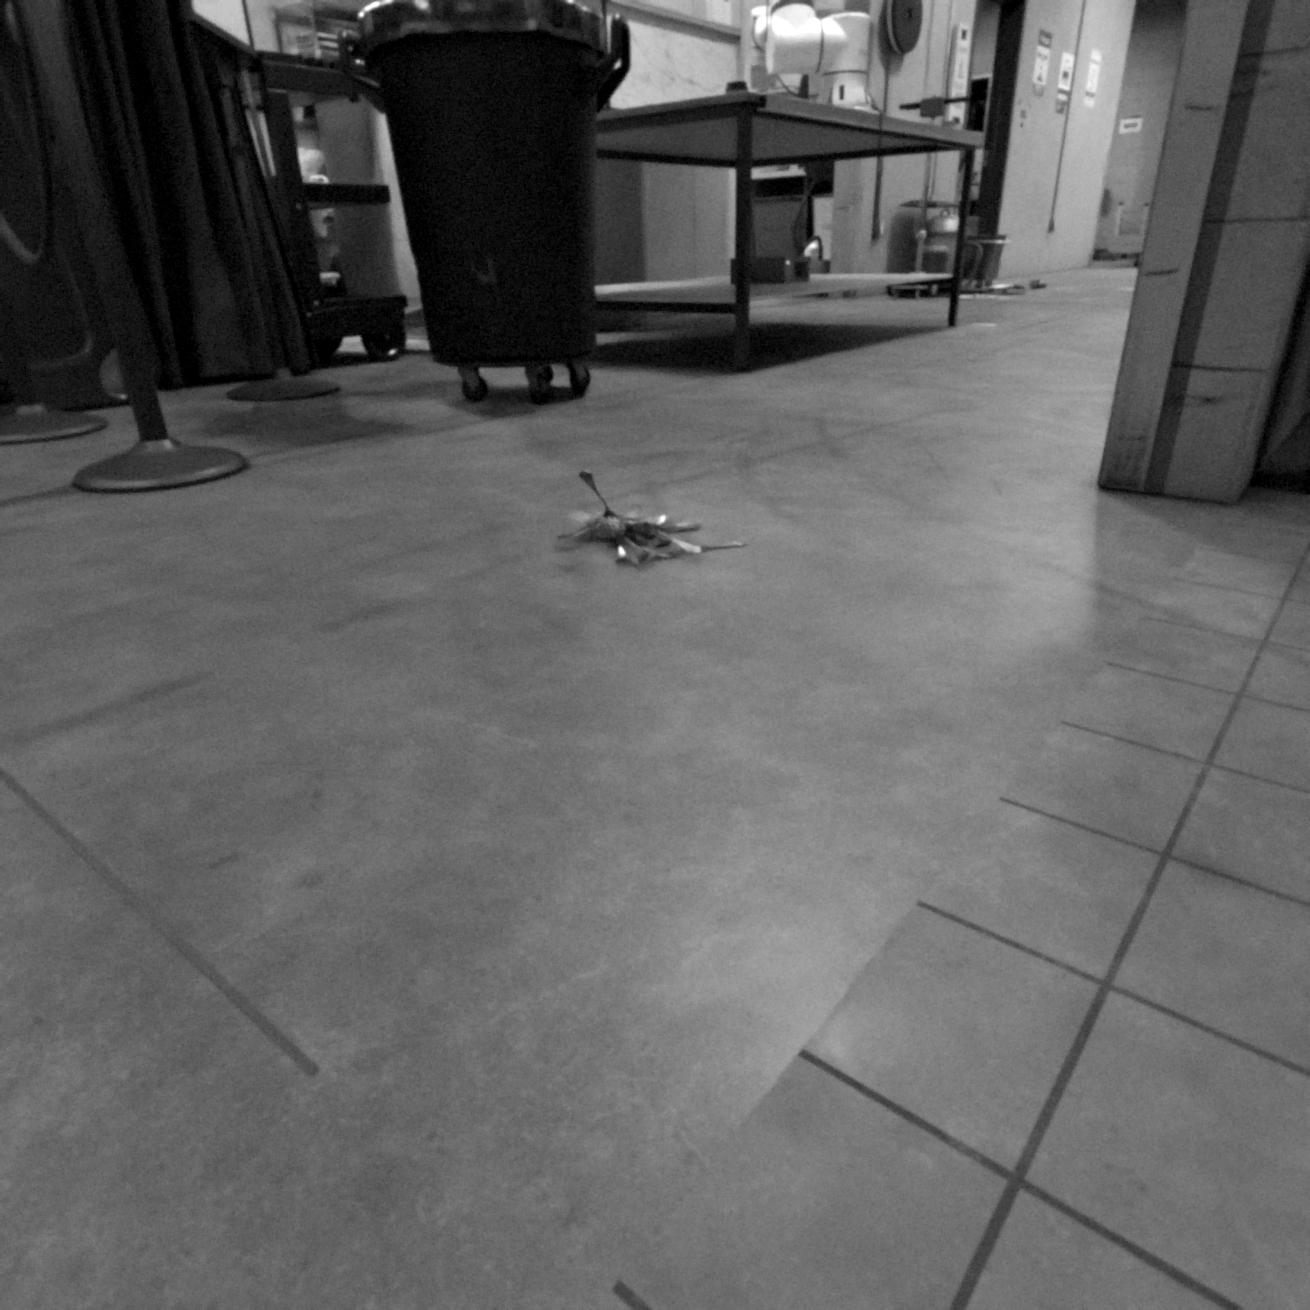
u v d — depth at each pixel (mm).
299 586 1177
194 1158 436
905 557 1220
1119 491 1498
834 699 851
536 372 2454
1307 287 1437
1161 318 1372
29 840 678
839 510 1439
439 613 1078
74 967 556
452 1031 502
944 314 4882
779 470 1698
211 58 2355
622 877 620
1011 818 670
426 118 2134
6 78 2330
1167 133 1288
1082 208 9716
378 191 3283
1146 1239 389
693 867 628
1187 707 818
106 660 977
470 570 1218
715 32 4302
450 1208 410
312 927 582
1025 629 989
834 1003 513
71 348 2521
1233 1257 382
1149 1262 381
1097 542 1257
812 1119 446
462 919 586
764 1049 485
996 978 527
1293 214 1235
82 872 641
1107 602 1054
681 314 5015
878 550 1251
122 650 1001
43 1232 405
